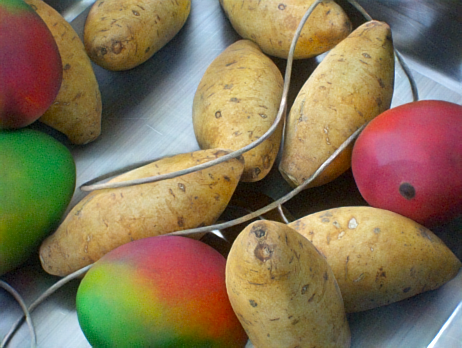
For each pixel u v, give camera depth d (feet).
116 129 2.017
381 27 1.924
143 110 2.043
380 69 1.881
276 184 1.924
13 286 1.811
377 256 1.646
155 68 2.110
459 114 1.762
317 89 1.839
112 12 1.953
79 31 2.184
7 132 1.761
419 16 2.005
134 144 1.993
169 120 2.025
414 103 1.794
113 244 1.702
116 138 2.003
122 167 1.961
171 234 1.709
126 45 1.930
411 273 1.663
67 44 1.928
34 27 1.701
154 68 2.110
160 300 1.525
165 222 1.707
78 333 1.750
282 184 1.923
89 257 1.717
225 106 1.833
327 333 1.509
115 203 1.702
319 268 1.497
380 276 1.655
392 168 1.700
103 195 1.717
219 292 1.577
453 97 2.036
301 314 1.472
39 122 2.036
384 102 1.881
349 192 1.907
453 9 1.934
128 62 1.967
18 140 1.740
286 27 1.964
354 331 1.734
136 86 2.082
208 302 1.557
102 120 2.032
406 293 1.687
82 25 2.194
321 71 1.866
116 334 1.506
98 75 2.105
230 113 1.821
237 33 2.161
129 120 2.029
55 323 1.763
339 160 1.832
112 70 1.997
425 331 1.727
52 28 1.917
